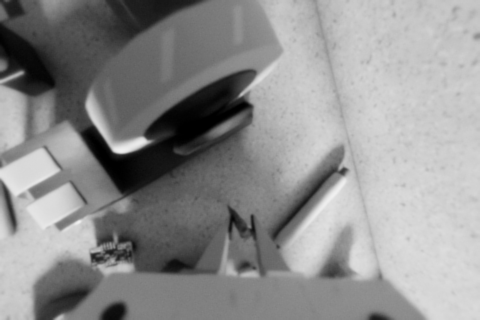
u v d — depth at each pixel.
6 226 0.159
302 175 0.215
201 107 0.090
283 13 0.198
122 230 0.185
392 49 0.150
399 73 0.151
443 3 0.117
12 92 0.161
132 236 0.187
